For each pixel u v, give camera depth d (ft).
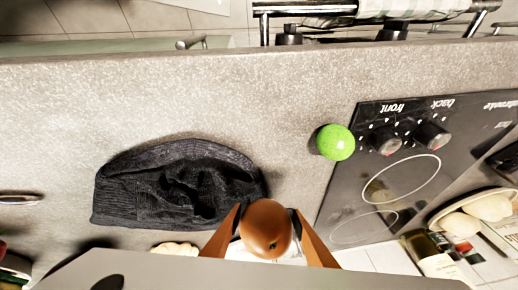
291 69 0.497
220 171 0.621
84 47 1.622
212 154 0.573
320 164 0.799
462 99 0.650
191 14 2.635
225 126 0.586
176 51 0.501
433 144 0.670
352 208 1.111
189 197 0.684
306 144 0.701
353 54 0.497
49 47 1.675
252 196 0.769
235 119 0.574
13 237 0.791
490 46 0.548
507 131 0.830
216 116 0.556
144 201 0.670
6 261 0.838
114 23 2.564
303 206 1.032
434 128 0.667
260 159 0.715
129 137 0.556
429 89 0.620
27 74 0.407
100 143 0.553
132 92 0.469
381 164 0.843
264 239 0.405
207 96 0.509
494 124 0.779
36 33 2.501
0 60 0.434
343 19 1.122
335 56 0.492
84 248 0.950
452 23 1.786
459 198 1.283
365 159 0.796
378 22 1.018
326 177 0.874
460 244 1.602
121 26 2.598
